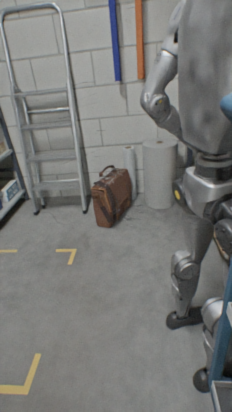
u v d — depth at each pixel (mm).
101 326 1079
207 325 677
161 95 599
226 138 458
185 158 1947
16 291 1303
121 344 1000
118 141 1924
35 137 1967
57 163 2069
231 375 835
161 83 590
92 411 816
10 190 2014
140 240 1576
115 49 1522
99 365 938
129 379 886
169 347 971
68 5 1508
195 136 519
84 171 2085
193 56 449
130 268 1370
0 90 1802
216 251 1418
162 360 931
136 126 1851
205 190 540
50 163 2075
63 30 1531
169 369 902
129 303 1169
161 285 1244
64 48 1562
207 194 538
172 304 1140
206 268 1312
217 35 379
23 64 1699
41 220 1911
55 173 2120
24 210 2081
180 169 1997
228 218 529
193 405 805
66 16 1536
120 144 1937
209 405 801
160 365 917
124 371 911
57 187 1857
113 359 952
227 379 725
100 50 1615
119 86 1718
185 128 553
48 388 888
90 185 2151
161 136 1874
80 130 1906
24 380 919
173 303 1145
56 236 1705
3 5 1540
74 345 1015
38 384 902
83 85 1736
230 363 873
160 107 615
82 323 1100
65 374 922
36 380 914
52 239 1679
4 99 1834
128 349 979
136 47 1507
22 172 2144
